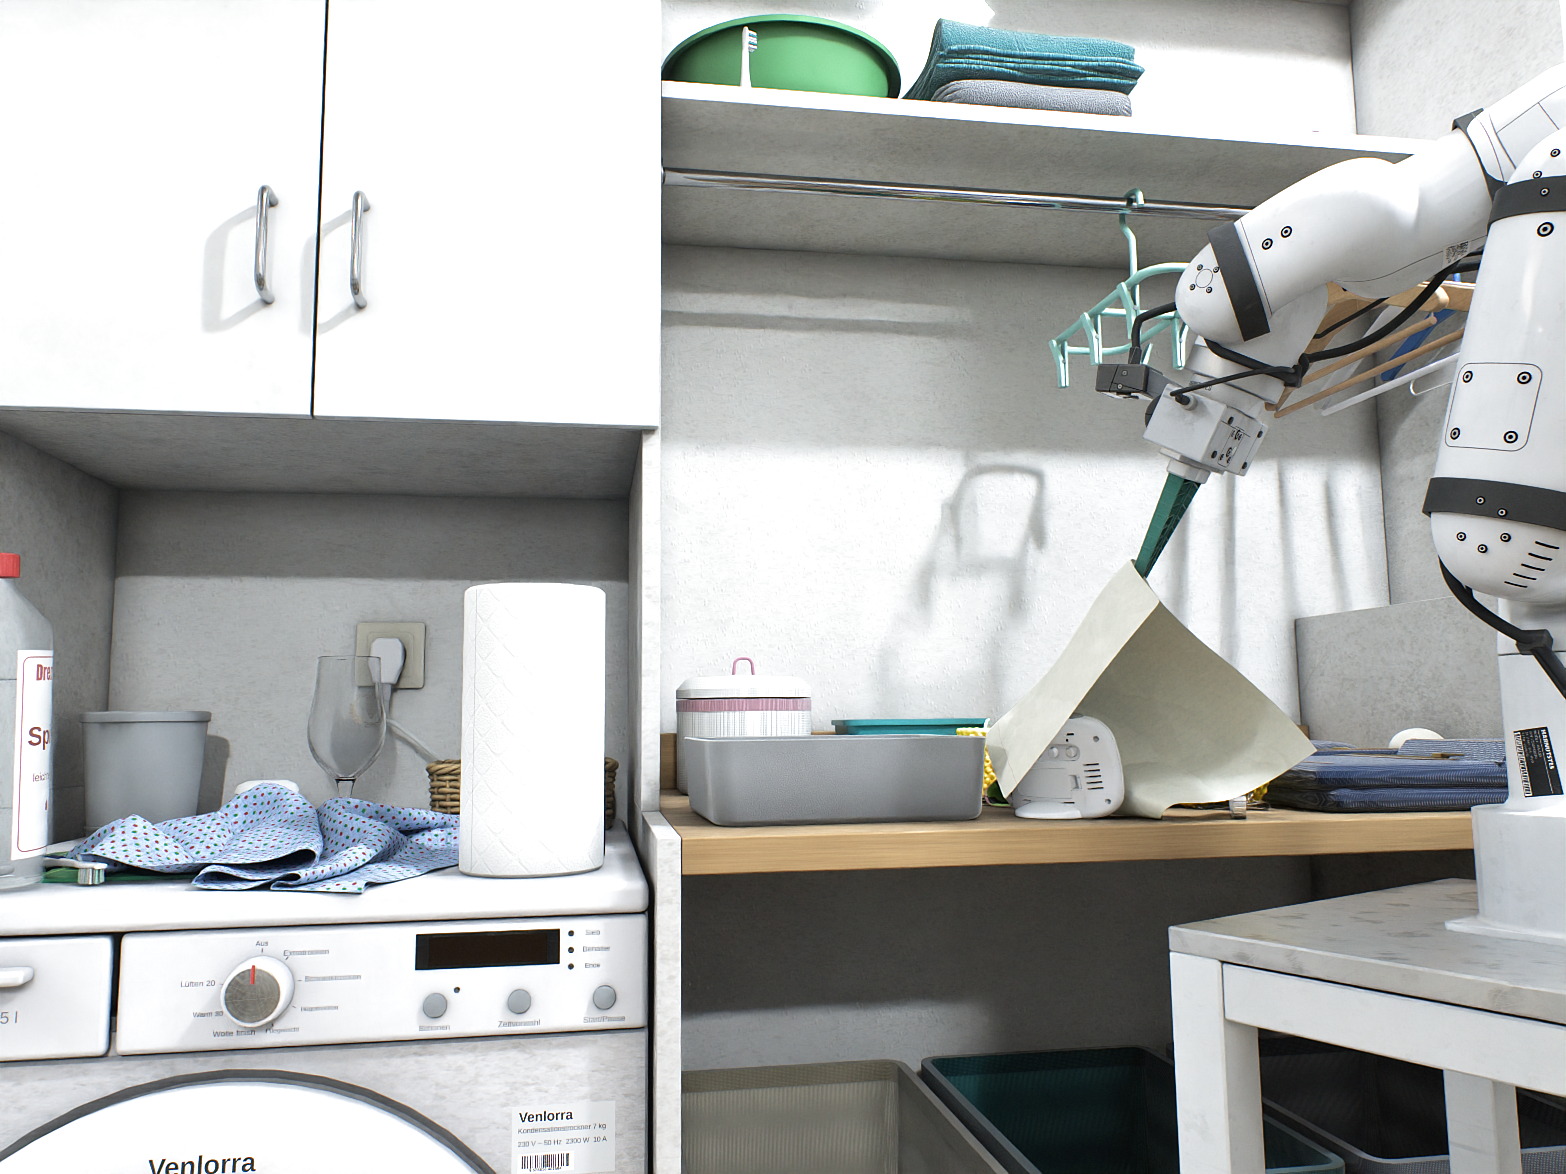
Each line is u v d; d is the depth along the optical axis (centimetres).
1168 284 170.7
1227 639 165.7
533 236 115.5
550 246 115.6
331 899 85.5
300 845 93.9
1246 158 136.1
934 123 127.3
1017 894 156.5
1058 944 156.6
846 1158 135.4
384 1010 85.6
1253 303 85.0
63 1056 81.9
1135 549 165.0
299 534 146.8
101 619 138.6
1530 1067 59.4
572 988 87.9
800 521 157.5
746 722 132.8
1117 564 164.3
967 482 162.1
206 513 145.2
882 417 161.1
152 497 144.4
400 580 148.1
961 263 165.7
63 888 88.6
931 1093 125.8
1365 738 152.2
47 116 109.2
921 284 164.4
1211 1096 73.8
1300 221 82.3
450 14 116.7
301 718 144.3
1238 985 73.0
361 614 146.9
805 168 137.4
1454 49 158.6
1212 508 167.7
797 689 136.2
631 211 117.4
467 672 95.4
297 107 113.1
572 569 151.8
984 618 160.2
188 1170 78.7
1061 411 165.6
